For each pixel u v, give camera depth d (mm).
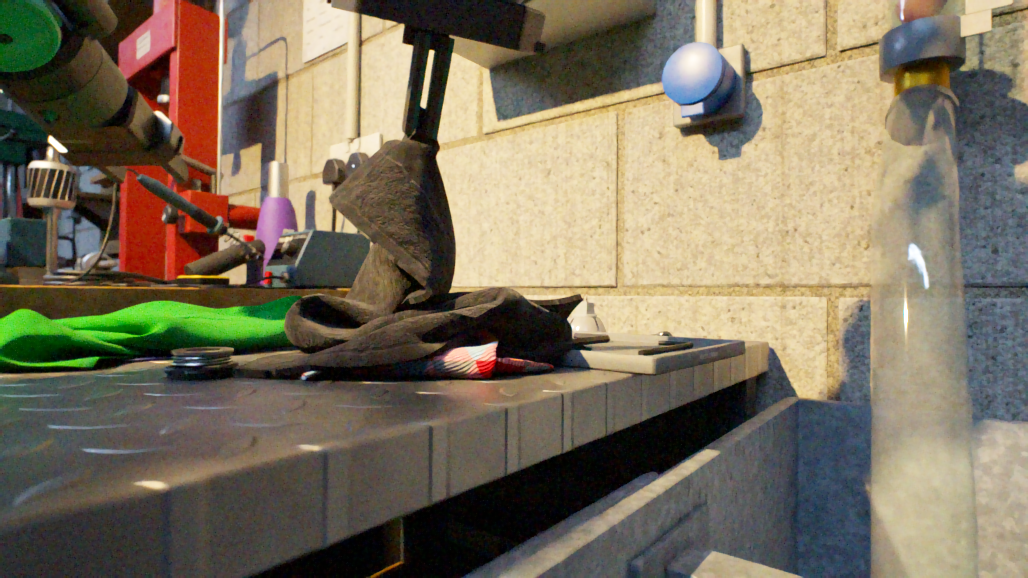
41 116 483
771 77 559
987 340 448
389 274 358
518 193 759
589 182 688
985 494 422
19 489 123
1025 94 437
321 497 158
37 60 418
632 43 653
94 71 479
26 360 303
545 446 245
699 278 600
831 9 526
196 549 132
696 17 605
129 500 121
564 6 613
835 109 520
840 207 516
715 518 326
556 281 716
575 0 600
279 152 1168
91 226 2011
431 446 192
